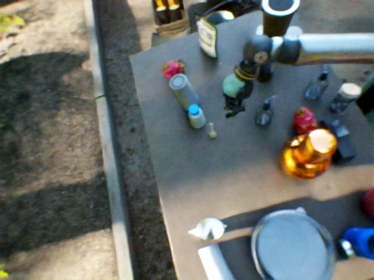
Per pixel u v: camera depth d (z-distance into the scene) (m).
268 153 0.815
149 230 1.715
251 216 0.752
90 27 2.488
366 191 0.714
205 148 0.865
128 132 2.046
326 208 0.719
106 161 1.867
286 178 0.774
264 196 0.767
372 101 1.259
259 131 0.850
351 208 0.705
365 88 1.298
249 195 0.777
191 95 0.833
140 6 2.624
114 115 2.143
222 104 0.918
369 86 1.261
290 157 0.660
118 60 2.382
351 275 0.645
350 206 0.708
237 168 0.817
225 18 2.117
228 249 0.730
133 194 1.837
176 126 0.921
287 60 0.567
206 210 0.785
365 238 0.584
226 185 0.803
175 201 0.816
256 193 0.775
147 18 2.529
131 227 1.747
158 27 2.103
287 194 0.756
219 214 0.773
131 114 2.112
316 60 0.551
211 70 0.985
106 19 2.653
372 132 0.774
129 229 1.707
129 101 2.168
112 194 1.757
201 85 0.968
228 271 0.665
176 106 0.954
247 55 0.573
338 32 2.021
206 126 0.897
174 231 0.780
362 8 2.066
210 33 0.885
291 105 0.863
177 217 0.795
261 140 0.837
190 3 2.490
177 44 1.073
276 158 0.804
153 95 0.995
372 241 0.555
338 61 0.545
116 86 2.262
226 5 2.141
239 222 0.753
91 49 2.359
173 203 0.814
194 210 0.793
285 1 0.613
